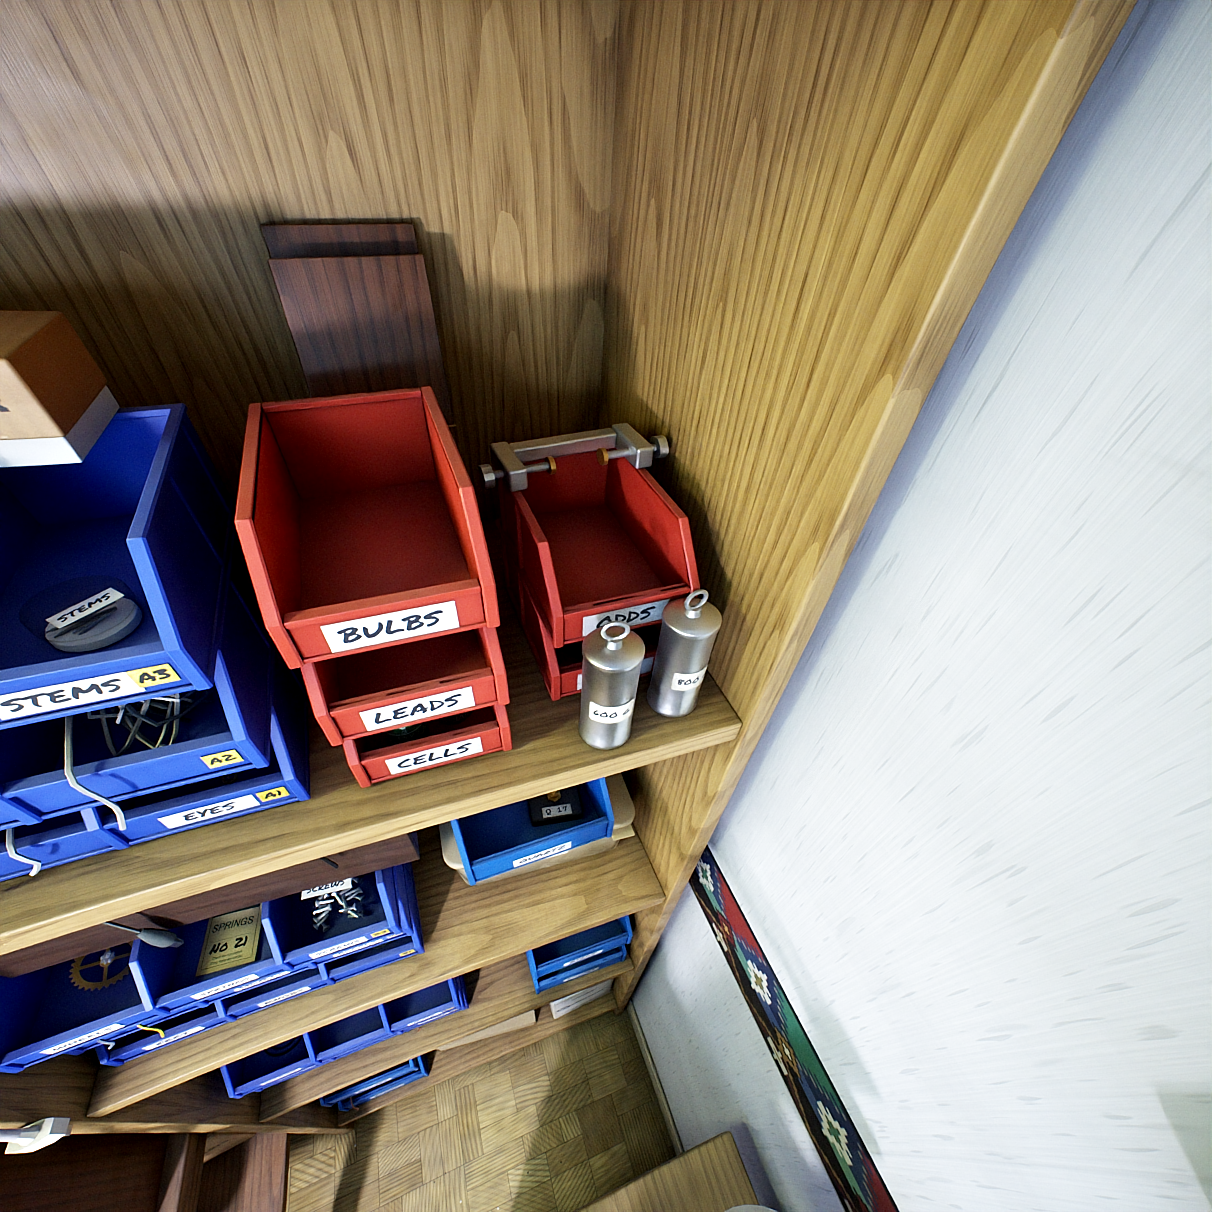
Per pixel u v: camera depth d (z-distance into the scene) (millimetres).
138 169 312
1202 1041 208
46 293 336
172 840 317
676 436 382
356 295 345
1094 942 233
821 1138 518
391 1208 1107
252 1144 957
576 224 394
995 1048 297
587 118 356
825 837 396
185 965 494
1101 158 175
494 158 354
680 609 336
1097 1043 244
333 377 363
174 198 324
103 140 302
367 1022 785
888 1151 418
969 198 173
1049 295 193
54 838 287
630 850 710
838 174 214
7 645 246
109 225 324
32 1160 528
